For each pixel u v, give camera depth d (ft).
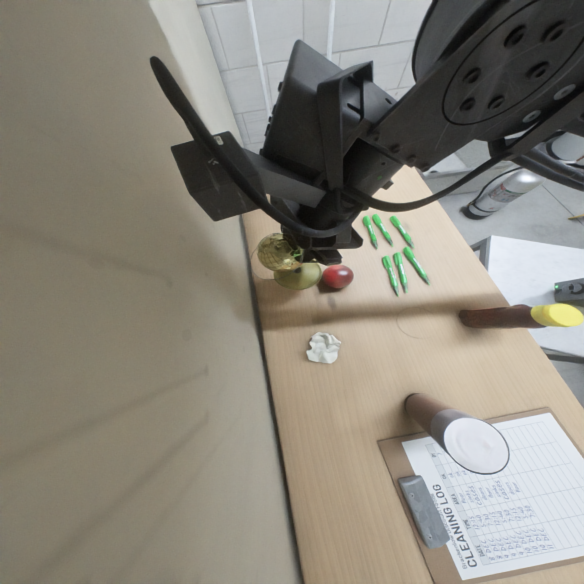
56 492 0.222
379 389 1.139
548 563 0.839
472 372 1.139
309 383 1.176
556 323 0.794
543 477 0.940
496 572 0.838
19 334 0.224
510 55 0.246
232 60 3.069
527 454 0.975
